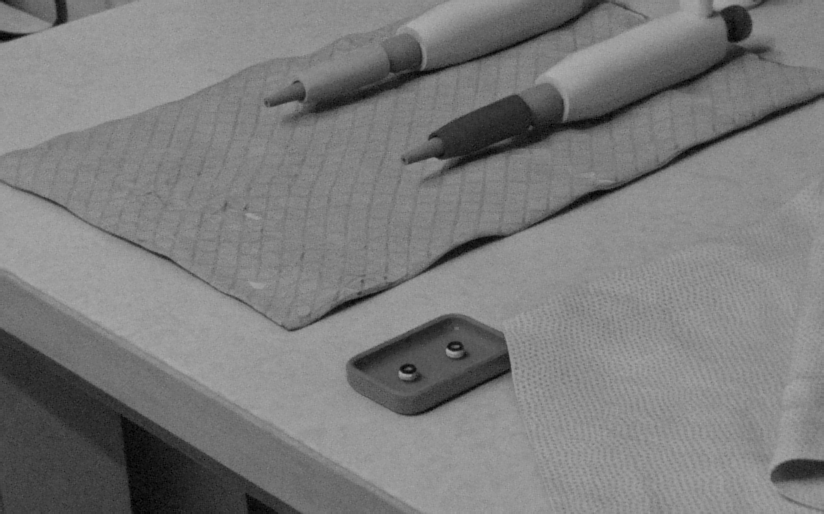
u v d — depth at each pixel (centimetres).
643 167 97.7
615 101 103.0
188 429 84.3
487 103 105.8
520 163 98.4
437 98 106.7
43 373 136.6
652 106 104.0
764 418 78.2
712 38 106.5
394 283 89.2
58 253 93.7
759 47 111.3
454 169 98.5
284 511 88.5
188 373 83.7
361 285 88.4
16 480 137.7
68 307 89.4
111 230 94.6
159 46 115.8
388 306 87.7
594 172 97.5
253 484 89.7
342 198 96.3
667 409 79.1
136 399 86.8
